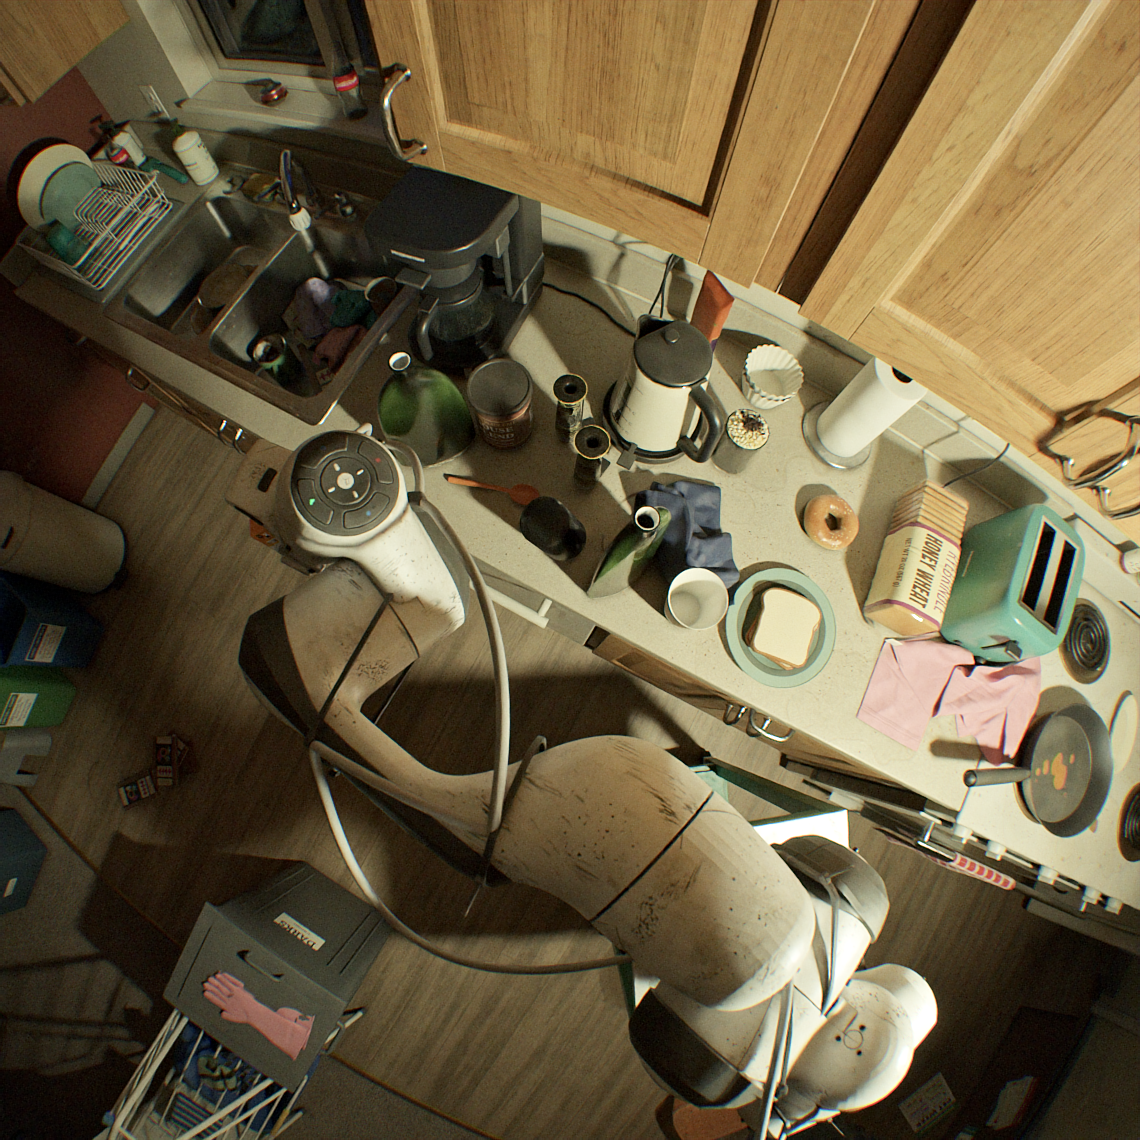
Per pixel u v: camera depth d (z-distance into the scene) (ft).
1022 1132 4.099
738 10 0.857
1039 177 0.802
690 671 2.871
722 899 0.814
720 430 2.526
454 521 3.052
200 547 6.109
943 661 2.846
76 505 5.372
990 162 0.854
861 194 1.174
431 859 5.346
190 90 3.158
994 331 1.225
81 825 5.273
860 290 1.394
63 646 5.206
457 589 1.302
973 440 2.844
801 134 1.062
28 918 4.899
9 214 3.366
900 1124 4.382
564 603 2.951
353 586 1.197
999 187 0.894
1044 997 4.693
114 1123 2.021
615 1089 4.699
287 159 2.829
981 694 2.745
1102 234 0.797
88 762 5.468
